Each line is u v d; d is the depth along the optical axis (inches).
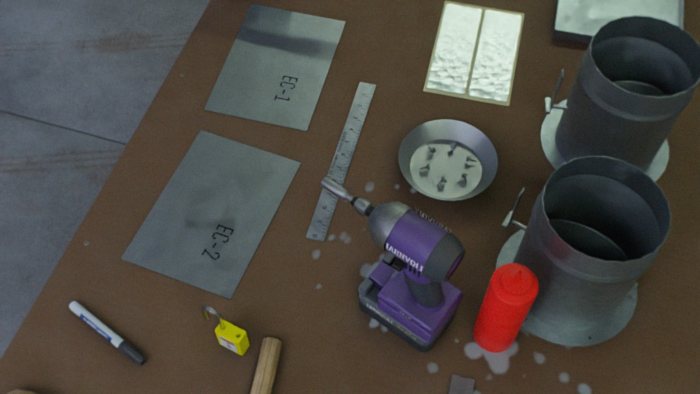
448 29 52.85
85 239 44.23
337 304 41.96
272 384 39.03
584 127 43.67
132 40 100.63
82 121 93.53
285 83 50.36
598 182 39.44
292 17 53.56
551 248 36.17
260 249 43.81
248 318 41.55
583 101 42.74
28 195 87.88
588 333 40.96
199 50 52.00
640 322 41.34
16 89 96.24
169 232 44.39
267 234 44.34
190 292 42.40
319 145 47.72
